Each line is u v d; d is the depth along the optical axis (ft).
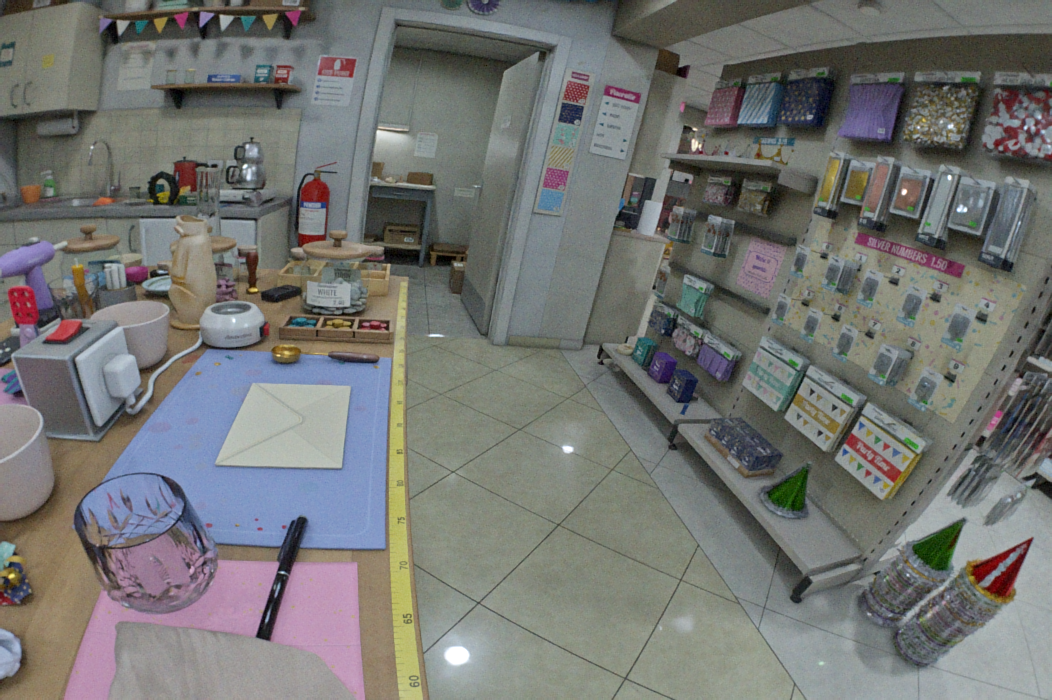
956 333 3.430
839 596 4.497
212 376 1.596
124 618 0.668
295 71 6.130
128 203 5.163
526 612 3.927
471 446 6.285
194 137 6.178
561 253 9.121
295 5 5.130
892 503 4.261
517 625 3.776
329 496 1.176
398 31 10.693
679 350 8.548
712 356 7.188
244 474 1.168
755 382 6.238
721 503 5.971
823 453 5.292
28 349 0.951
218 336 1.780
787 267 6.028
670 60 7.983
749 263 6.783
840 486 4.976
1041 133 2.457
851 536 4.699
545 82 7.332
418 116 13.938
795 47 7.165
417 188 13.496
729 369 6.932
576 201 8.619
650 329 9.586
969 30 3.937
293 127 6.626
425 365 8.333
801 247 5.296
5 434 0.825
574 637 3.735
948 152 3.586
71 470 0.972
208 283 1.889
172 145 6.117
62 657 0.526
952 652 3.629
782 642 3.853
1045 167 2.641
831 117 5.034
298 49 5.931
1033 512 6.641
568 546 4.840
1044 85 2.286
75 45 4.002
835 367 5.221
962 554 5.332
